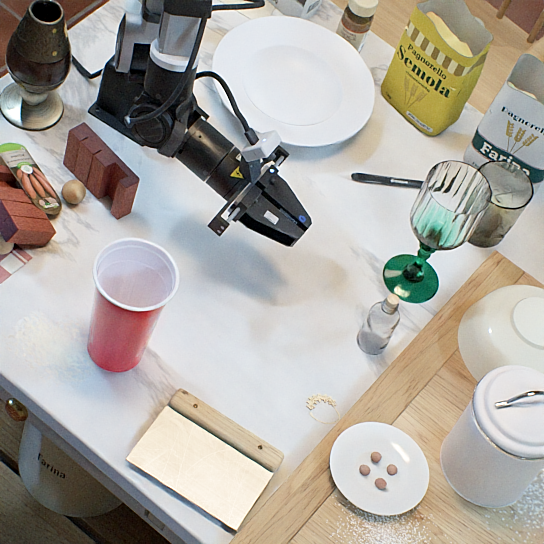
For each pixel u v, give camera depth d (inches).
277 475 73.40
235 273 79.28
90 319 73.13
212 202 81.45
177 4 70.55
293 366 76.98
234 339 77.05
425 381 77.14
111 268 72.06
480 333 77.60
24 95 80.60
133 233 79.19
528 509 74.46
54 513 98.53
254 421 74.73
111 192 79.69
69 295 76.25
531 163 84.20
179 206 80.81
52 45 77.05
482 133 84.61
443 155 87.02
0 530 97.10
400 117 87.86
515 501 74.41
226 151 74.75
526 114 82.11
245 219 75.39
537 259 84.41
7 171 77.82
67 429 72.34
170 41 72.00
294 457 74.15
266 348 77.19
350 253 81.70
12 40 77.95
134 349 72.79
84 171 79.32
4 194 76.16
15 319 74.81
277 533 70.68
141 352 73.74
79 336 75.10
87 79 84.09
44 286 76.21
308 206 82.79
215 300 78.08
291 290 79.50
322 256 81.16
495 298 78.64
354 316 79.51
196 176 82.16
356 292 80.38
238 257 79.88
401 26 97.21
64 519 98.46
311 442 74.82
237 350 76.74
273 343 77.45
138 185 80.94
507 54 97.99
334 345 78.24
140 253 71.74
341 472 72.59
